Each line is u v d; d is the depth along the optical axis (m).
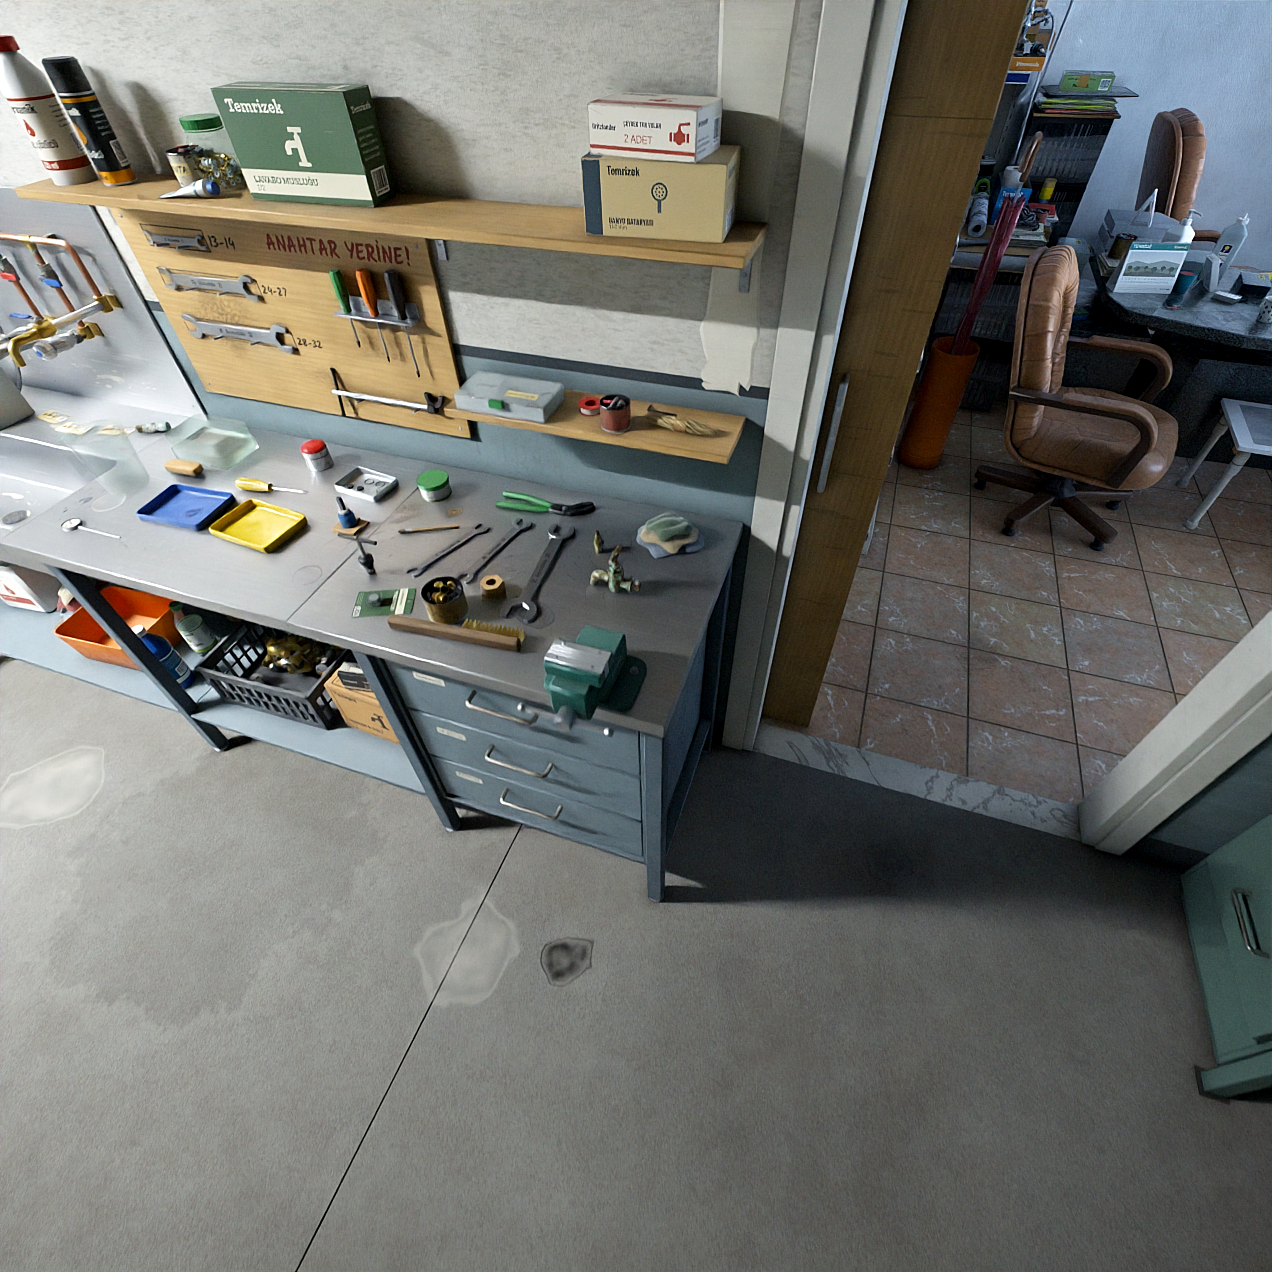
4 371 2.014
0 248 1.652
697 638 1.250
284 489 1.590
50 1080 1.545
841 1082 1.512
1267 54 3.128
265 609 1.328
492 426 1.539
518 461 1.589
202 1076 1.544
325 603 1.336
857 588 2.638
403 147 1.161
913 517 2.946
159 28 1.157
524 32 0.985
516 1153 1.435
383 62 1.077
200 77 1.194
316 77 1.128
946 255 1.124
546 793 1.587
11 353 1.479
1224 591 2.585
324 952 1.728
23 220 1.562
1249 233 3.587
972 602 2.571
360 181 1.128
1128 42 3.247
